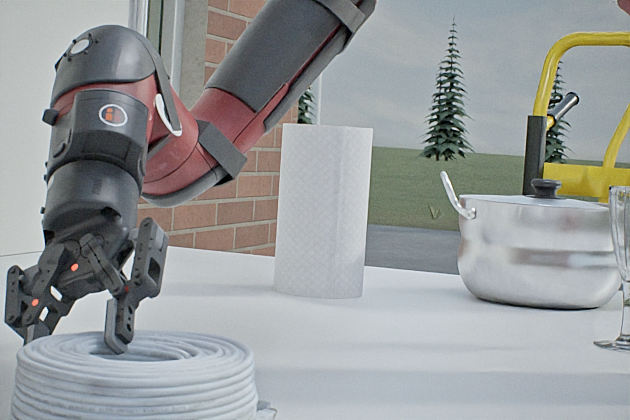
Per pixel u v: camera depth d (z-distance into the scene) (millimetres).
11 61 1793
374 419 892
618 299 1744
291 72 1147
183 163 1084
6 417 821
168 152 1068
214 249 2924
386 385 1022
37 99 1868
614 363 1194
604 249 1578
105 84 980
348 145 1559
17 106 1818
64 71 1000
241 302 1477
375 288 1706
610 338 1360
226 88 1137
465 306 1568
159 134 1032
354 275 1584
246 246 3116
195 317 1333
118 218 907
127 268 1758
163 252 886
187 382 751
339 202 1559
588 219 1554
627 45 2391
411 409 933
